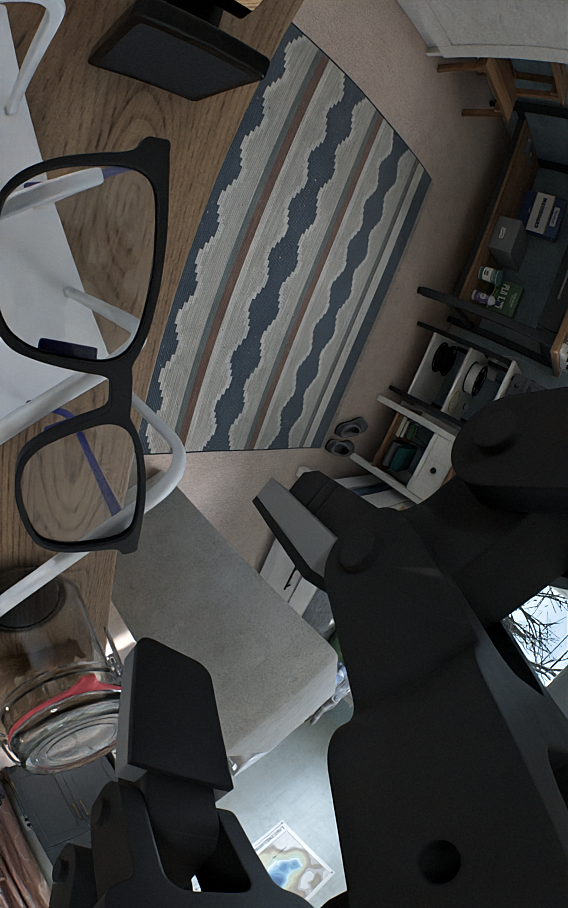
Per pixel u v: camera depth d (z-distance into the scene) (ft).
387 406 7.342
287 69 2.293
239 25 0.458
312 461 6.502
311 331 4.702
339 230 3.992
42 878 3.705
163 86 0.477
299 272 4.005
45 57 0.320
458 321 6.996
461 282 5.578
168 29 0.281
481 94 3.847
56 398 0.322
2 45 0.238
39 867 4.046
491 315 5.010
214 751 0.206
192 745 0.198
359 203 3.916
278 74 2.293
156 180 0.226
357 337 5.424
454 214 5.318
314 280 4.224
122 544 0.447
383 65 2.731
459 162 4.590
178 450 0.526
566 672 5.846
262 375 4.564
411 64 2.880
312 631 2.770
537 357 5.974
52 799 4.903
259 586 3.083
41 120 0.405
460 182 4.911
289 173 3.115
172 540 3.483
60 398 0.325
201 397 4.112
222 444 4.757
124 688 0.224
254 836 6.477
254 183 2.972
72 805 4.976
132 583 3.220
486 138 4.621
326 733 9.937
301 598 6.487
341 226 3.972
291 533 0.186
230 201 2.953
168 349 3.490
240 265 3.464
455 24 2.068
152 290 0.286
